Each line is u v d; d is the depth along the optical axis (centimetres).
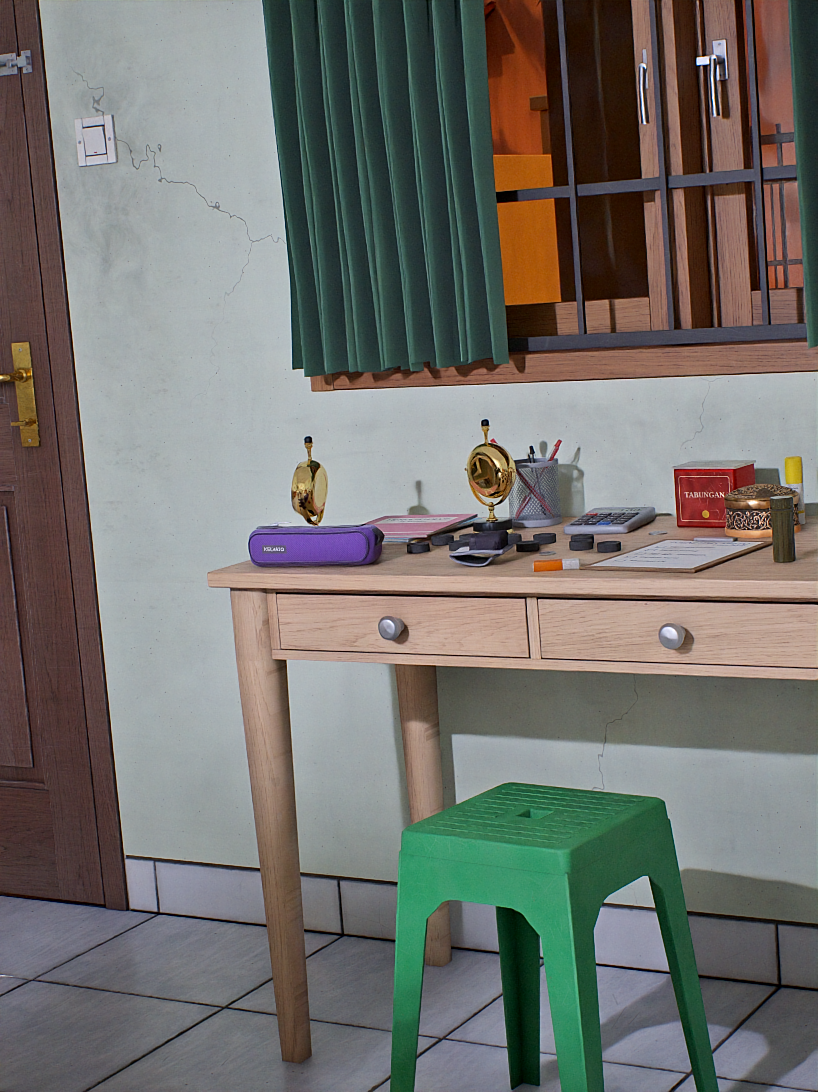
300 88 330.4
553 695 336.7
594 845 255.4
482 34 317.0
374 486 347.4
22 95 370.5
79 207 368.9
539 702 338.2
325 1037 318.6
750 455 313.2
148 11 354.9
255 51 345.5
